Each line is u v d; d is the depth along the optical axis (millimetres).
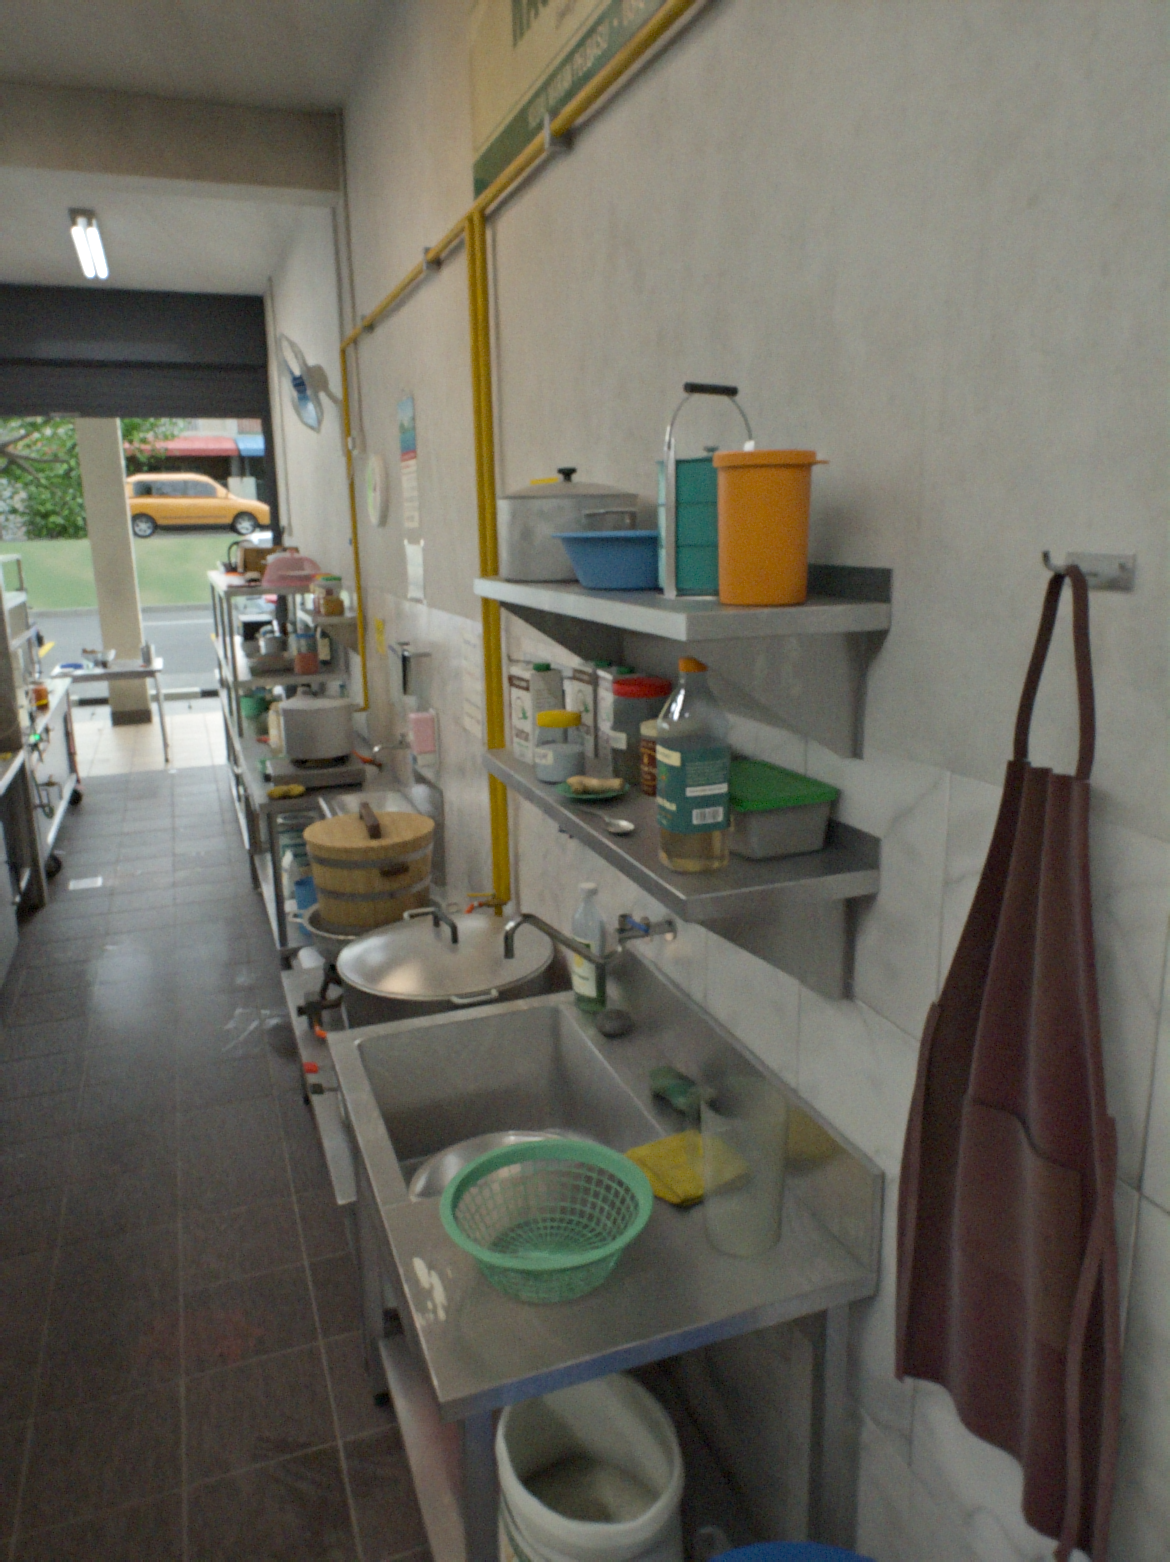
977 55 1082
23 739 5300
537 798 1800
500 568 2836
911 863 1313
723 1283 1445
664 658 1927
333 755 4343
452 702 3501
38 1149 3328
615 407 2021
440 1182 2019
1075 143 980
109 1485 2159
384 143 3623
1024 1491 1152
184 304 7609
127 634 10196
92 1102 3593
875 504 1309
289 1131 3399
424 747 3731
